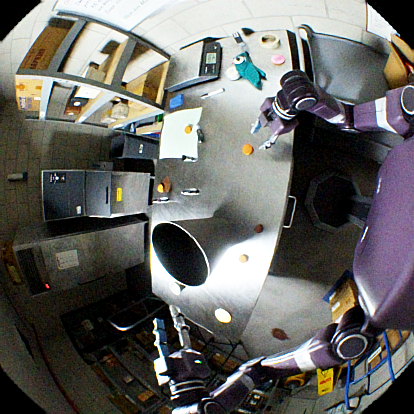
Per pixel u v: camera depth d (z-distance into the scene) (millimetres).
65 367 918
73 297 1980
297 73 204
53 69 308
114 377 1234
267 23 408
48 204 1193
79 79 450
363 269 179
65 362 1018
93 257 1642
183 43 686
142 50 730
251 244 669
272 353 1459
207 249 469
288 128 333
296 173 1283
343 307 789
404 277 66
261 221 637
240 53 575
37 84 336
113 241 1878
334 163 1071
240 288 713
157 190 967
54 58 276
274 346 1449
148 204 2441
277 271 1445
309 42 383
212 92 677
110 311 2393
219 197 736
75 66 697
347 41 242
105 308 2429
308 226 1259
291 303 1357
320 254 1198
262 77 548
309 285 1255
